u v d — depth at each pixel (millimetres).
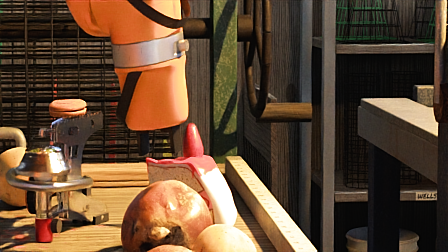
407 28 4044
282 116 1921
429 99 2001
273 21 3989
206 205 1287
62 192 1400
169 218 1252
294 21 3997
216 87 1891
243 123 3956
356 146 4059
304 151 3969
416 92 2000
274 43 3996
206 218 1274
